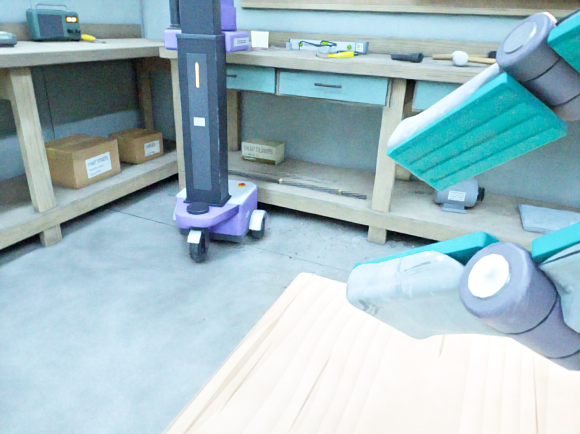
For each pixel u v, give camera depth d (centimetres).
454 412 22.0
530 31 10.3
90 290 177.3
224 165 196.5
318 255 210.9
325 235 230.8
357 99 199.4
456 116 11.8
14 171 245.9
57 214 209.4
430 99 186.3
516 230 203.4
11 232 190.1
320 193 237.6
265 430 20.6
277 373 24.0
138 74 308.6
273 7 263.8
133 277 187.3
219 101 181.2
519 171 241.3
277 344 26.1
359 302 11.1
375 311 11.1
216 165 190.6
